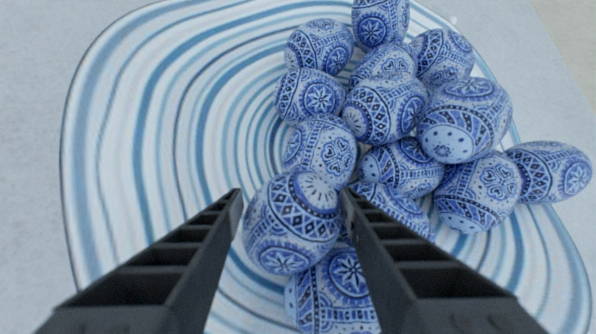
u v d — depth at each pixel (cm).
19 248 16.1
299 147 14.6
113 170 13.2
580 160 16.2
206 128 17.4
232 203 10.8
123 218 12.7
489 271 16.3
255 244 11.1
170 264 7.7
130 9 26.6
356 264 11.9
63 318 5.1
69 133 12.4
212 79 18.7
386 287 6.9
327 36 18.2
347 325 10.6
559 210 27.1
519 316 5.2
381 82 14.9
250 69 21.0
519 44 40.4
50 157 18.8
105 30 14.4
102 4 26.1
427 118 14.3
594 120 35.7
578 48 82.9
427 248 7.8
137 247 12.5
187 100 17.0
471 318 5.1
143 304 6.8
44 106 20.3
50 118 20.0
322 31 18.1
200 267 7.0
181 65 17.3
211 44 19.4
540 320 14.2
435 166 16.1
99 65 13.8
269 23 22.3
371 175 16.5
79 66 13.2
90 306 5.9
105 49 14.2
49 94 20.8
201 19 19.4
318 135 14.3
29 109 20.0
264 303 13.7
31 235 16.5
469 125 12.7
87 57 13.5
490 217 15.0
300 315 11.4
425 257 7.9
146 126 14.9
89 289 5.8
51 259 16.2
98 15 25.3
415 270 6.7
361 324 10.6
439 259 7.4
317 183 11.1
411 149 16.1
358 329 10.6
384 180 16.1
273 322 13.3
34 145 18.9
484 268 16.5
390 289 6.6
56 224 17.1
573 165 16.0
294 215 10.1
